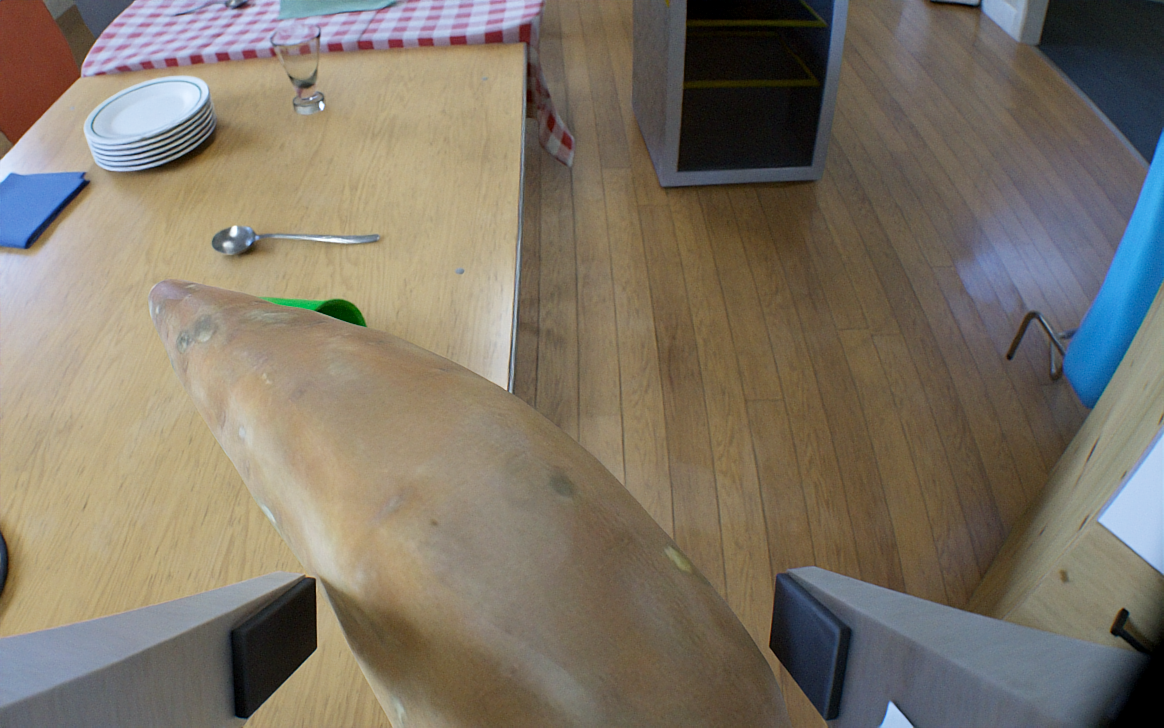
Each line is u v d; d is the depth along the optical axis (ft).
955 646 0.171
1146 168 5.625
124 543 1.692
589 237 6.128
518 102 3.118
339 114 3.229
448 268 2.353
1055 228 5.240
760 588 3.556
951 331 4.651
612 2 10.024
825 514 3.812
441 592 0.329
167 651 0.244
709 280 5.531
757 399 4.585
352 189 2.764
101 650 0.221
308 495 0.412
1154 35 8.386
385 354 0.469
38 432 2.006
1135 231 2.761
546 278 5.815
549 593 0.318
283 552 1.642
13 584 1.603
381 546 0.358
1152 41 8.192
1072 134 6.344
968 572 3.216
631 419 4.653
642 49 6.736
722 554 3.780
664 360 4.992
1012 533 2.945
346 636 0.396
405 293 2.290
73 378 2.169
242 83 3.626
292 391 0.454
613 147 7.128
